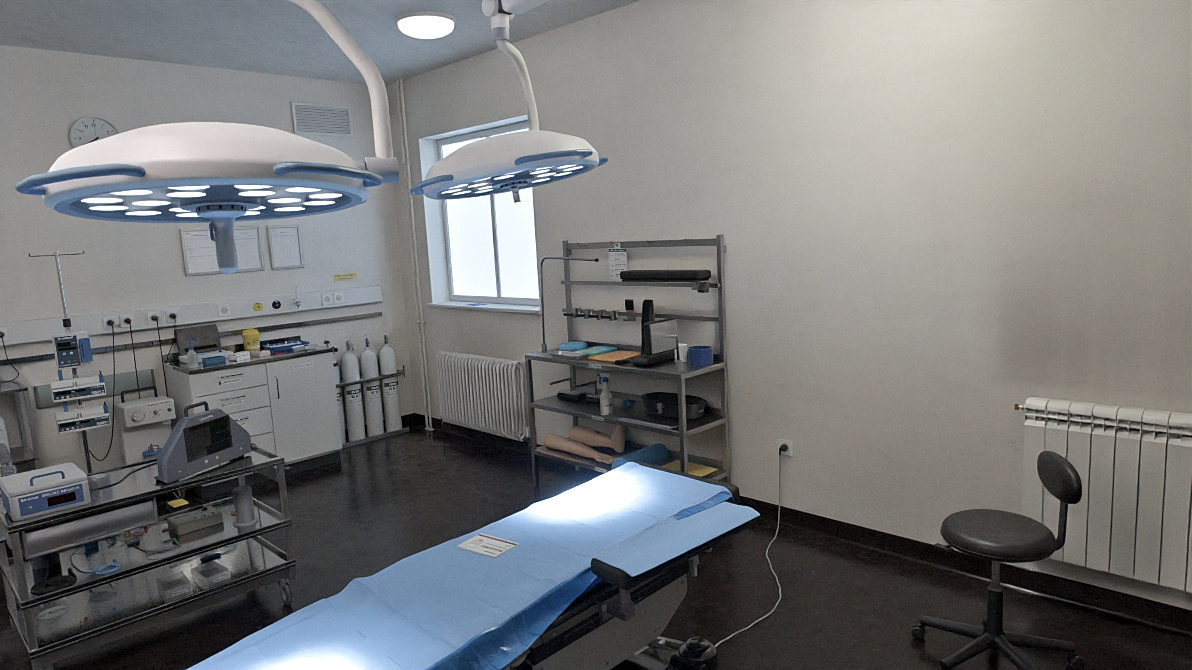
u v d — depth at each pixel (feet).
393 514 15.170
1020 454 10.662
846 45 11.625
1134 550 9.569
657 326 13.275
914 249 11.319
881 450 12.135
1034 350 10.351
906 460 11.861
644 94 14.576
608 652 7.068
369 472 17.997
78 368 16.341
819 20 11.877
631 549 6.752
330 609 6.573
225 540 10.797
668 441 15.380
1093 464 9.677
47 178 4.063
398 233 21.663
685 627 10.347
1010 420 10.694
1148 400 9.507
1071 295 9.947
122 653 10.440
